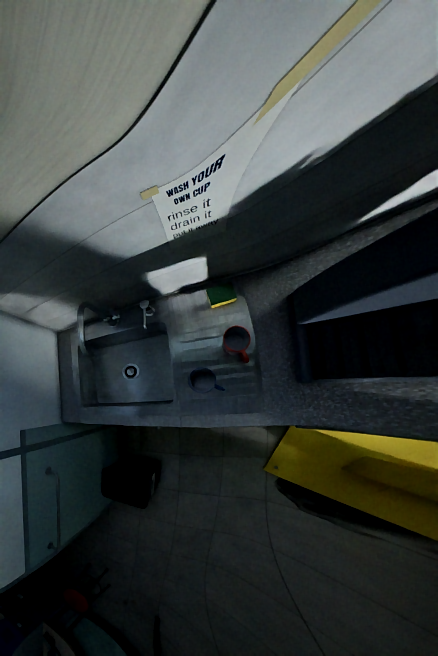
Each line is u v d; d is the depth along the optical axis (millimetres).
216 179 221
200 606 928
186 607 977
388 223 309
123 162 222
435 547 599
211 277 503
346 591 668
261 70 164
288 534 722
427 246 216
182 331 604
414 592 620
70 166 246
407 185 276
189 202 269
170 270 505
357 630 672
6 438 756
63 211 340
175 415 617
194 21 145
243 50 155
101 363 1014
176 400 616
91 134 189
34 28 137
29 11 134
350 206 281
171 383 756
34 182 281
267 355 402
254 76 164
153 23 142
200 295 554
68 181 272
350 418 305
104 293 660
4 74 149
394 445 603
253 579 790
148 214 325
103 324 844
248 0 144
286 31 156
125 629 1254
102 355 1011
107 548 1581
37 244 434
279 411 373
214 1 141
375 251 239
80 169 249
